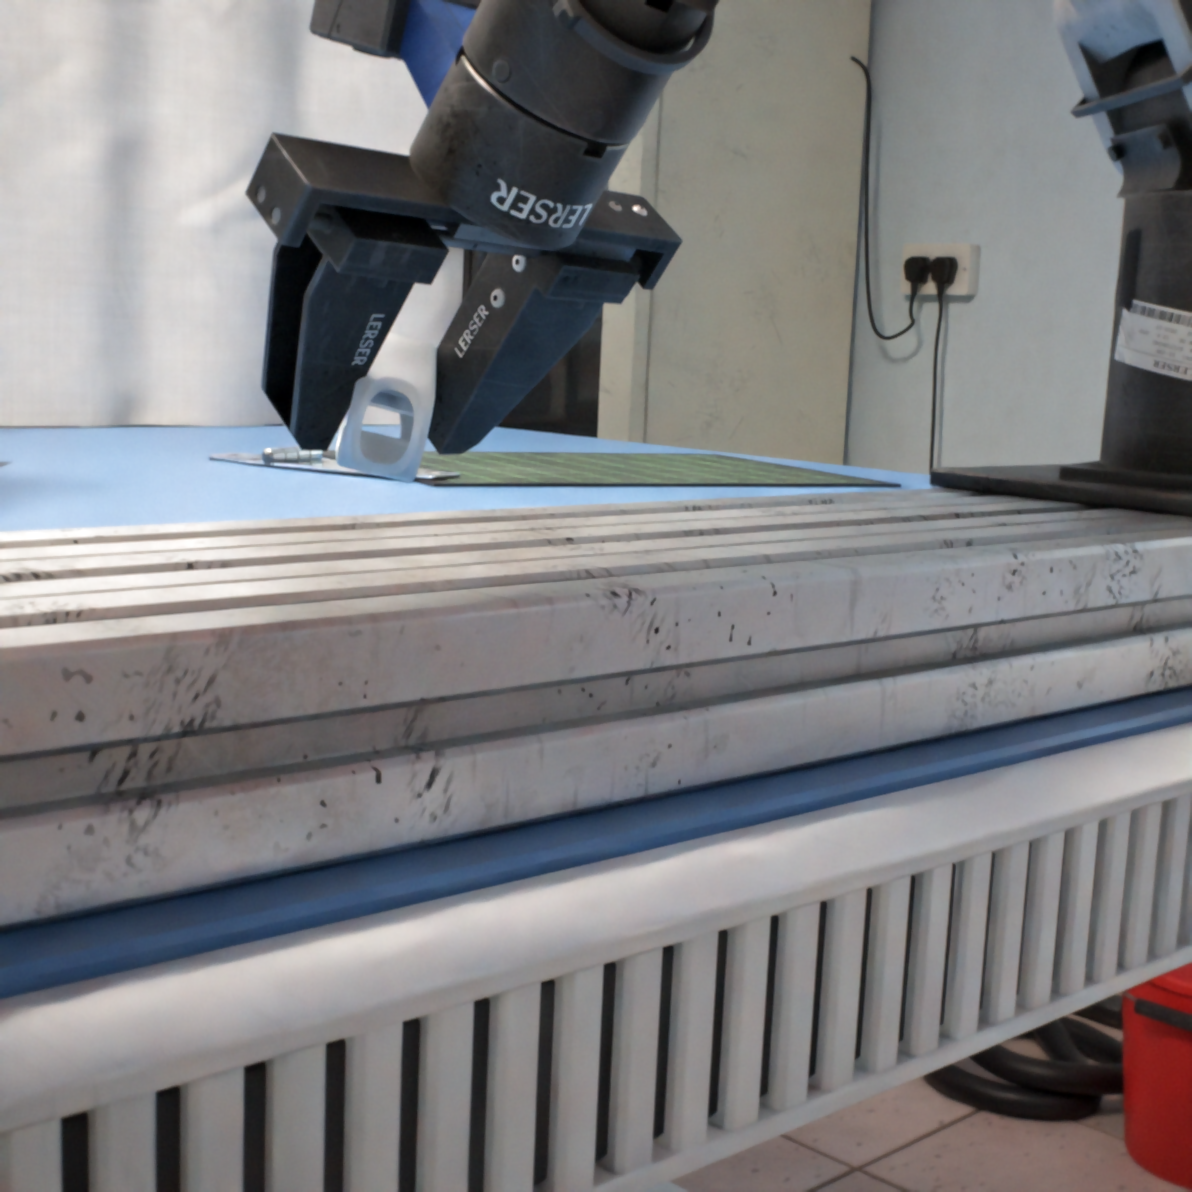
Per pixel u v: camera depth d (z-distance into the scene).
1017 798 0.358
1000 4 2.482
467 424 0.598
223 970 0.245
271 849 0.273
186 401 1.348
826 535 0.422
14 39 1.227
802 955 0.299
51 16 1.238
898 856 0.314
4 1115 0.201
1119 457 0.566
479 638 0.296
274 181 0.495
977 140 2.526
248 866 0.270
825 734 0.362
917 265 2.553
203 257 1.337
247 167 1.350
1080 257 2.423
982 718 0.401
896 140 2.625
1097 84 0.587
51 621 0.269
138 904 0.261
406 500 0.863
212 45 1.317
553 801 0.313
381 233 0.509
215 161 1.331
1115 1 0.541
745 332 2.507
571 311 0.585
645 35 0.488
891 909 0.315
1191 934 0.395
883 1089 0.319
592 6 0.481
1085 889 0.360
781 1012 0.299
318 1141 0.234
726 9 2.392
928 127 2.583
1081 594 0.422
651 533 0.413
